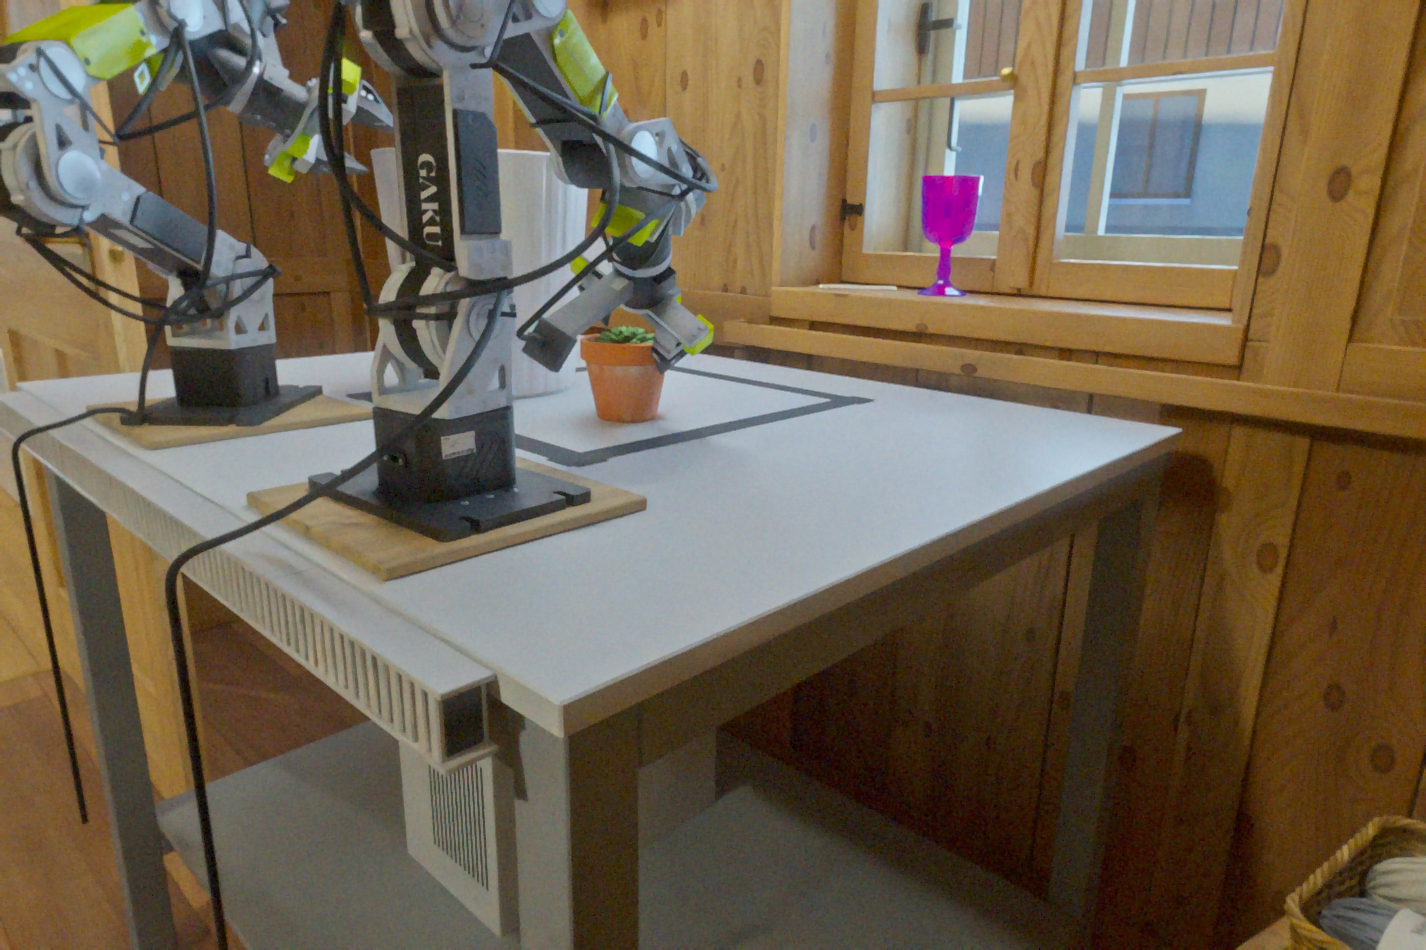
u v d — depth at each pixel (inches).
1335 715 41.20
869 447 35.25
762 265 58.62
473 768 41.70
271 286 37.96
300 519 24.32
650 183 30.07
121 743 48.72
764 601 20.69
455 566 22.35
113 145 30.06
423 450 24.42
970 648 53.60
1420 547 37.91
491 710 18.71
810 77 56.03
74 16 30.25
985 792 54.73
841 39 57.43
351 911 44.55
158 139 83.87
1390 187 35.43
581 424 38.09
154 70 33.40
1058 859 45.32
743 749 58.82
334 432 35.72
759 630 20.06
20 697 81.28
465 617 19.52
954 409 42.97
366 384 45.90
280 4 38.84
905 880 47.43
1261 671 42.58
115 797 49.05
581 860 17.94
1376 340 36.61
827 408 42.47
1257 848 44.59
